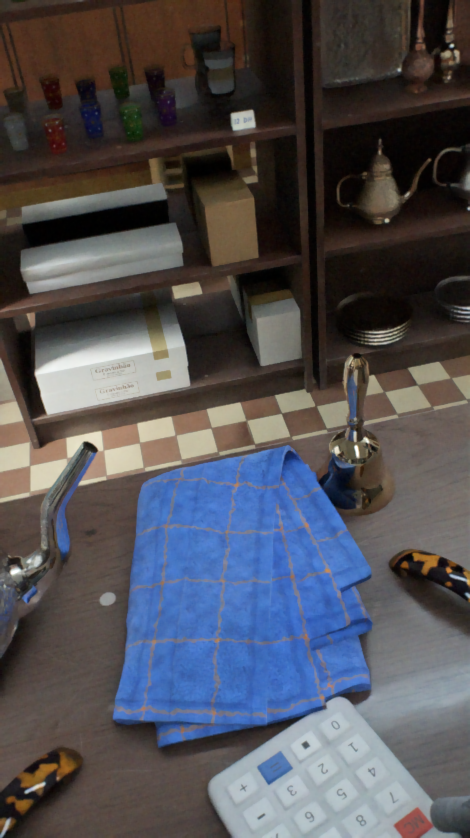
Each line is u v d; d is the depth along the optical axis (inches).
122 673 19.03
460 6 70.33
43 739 18.51
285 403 83.78
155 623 19.69
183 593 19.90
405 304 86.17
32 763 17.36
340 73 71.39
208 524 21.49
